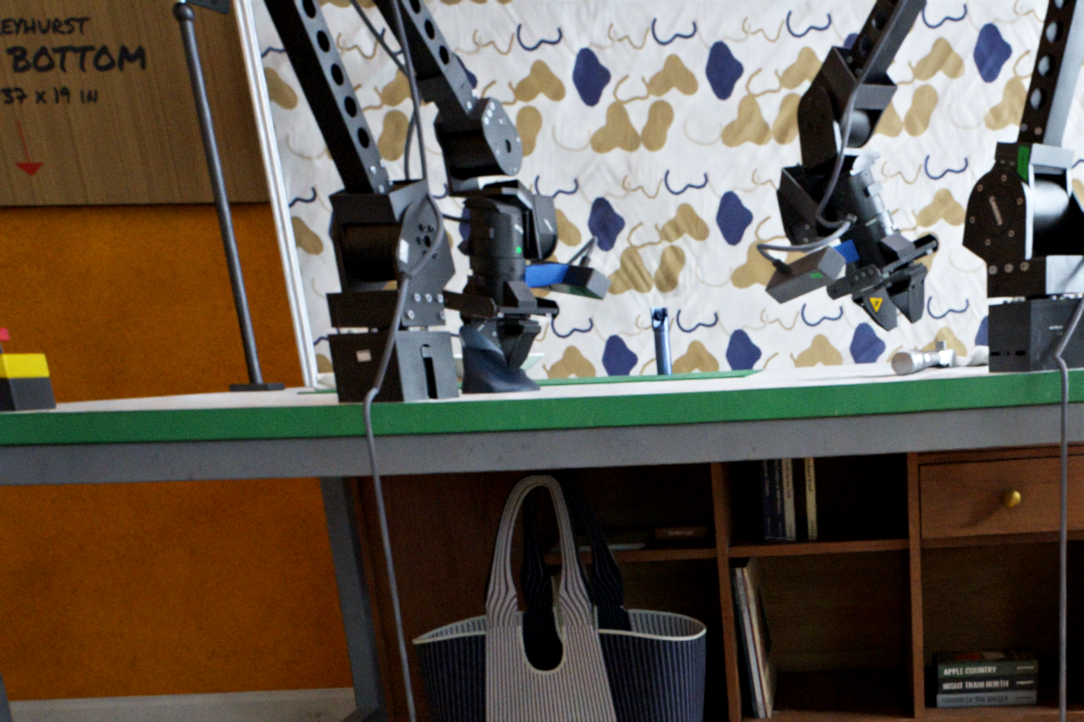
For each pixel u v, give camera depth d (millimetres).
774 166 2288
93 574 3072
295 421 1323
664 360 2090
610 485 2976
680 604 3048
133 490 3017
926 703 2758
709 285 2341
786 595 3037
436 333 1363
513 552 2575
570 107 2270
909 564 2601
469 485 2547
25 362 1380
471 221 1515
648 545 2664
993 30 2228
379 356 1324
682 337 2366
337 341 1340
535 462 1339
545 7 2231
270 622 3093
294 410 1320
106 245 2879
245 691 3140
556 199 2309
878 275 1444
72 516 3037
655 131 2277
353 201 1319
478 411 1316
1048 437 1323
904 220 2307
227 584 3071
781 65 2247
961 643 3059
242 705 3142
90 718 3158
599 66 2253
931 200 2298
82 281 2900
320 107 1271
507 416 1317
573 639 2272
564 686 2297
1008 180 1292
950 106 2259
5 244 2884
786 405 1309
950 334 2356
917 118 2264
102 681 3140
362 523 2566
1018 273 1307
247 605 3083
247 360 2088
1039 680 2893
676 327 2361
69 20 2738
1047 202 1309
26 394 1378
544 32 2241
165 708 3148
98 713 3154
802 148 1469
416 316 1338
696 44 2241
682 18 2231
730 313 2353
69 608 3095
